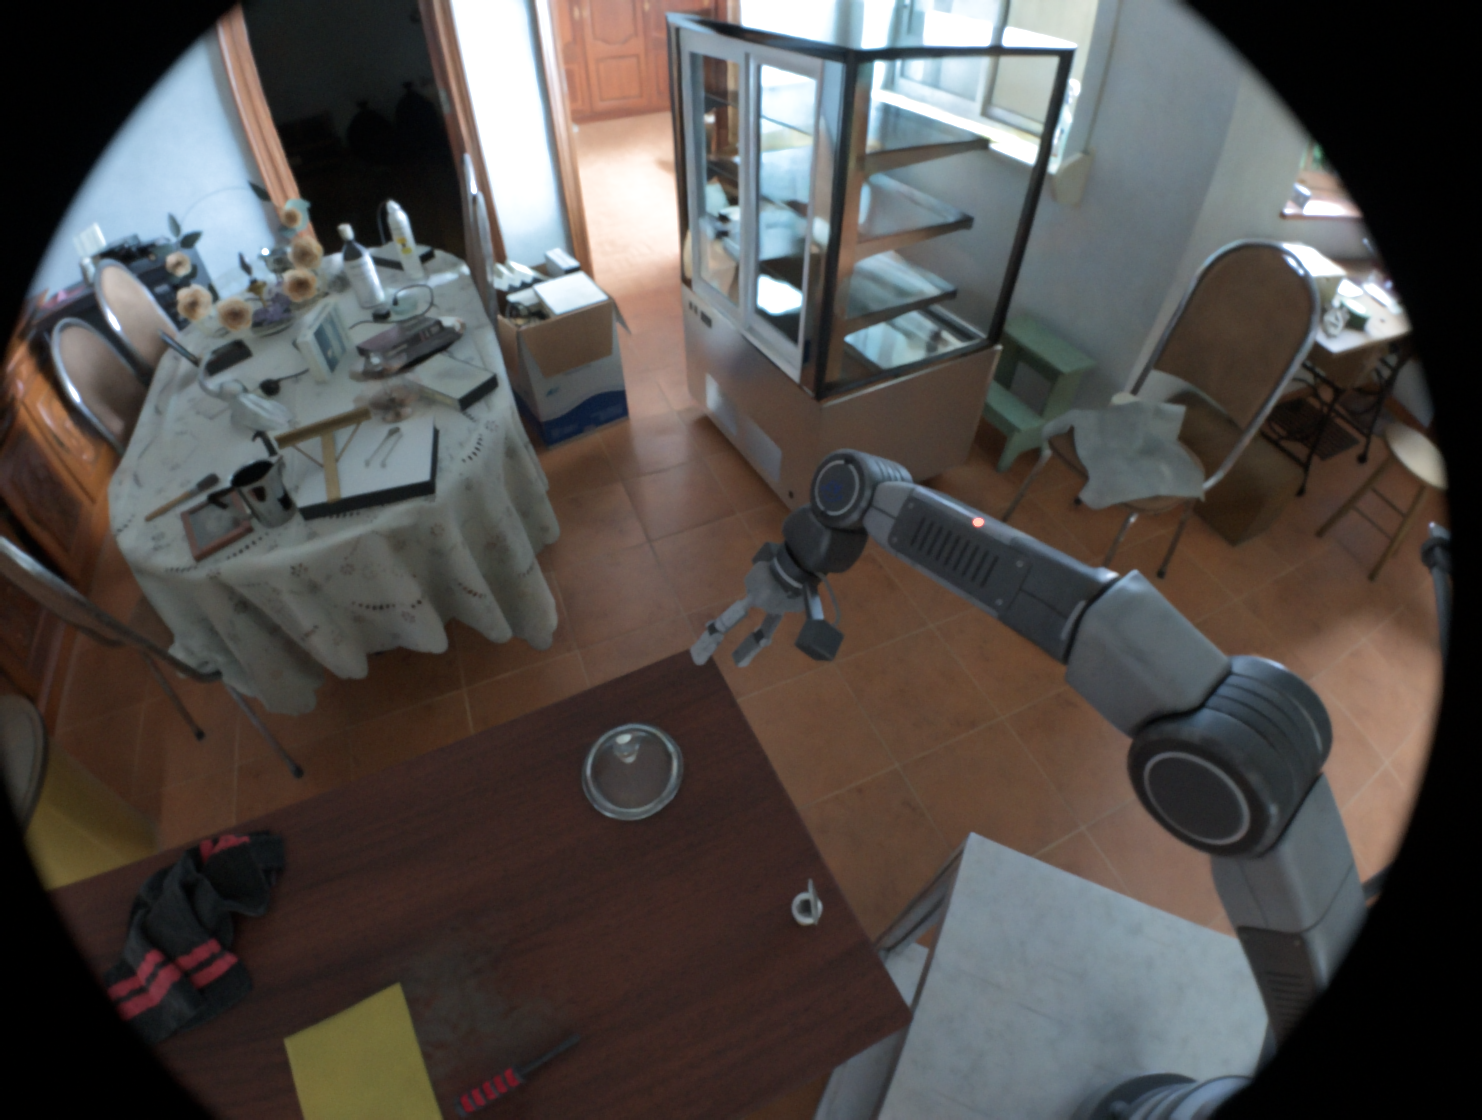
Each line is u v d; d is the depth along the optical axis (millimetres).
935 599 1953
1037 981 681
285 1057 533
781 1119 1130
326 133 5028
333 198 4805
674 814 696
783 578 517
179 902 563
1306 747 269
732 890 642
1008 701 1716
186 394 1499
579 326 2201
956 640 1852
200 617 1279
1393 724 1579
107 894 622
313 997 572
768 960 598
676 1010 571
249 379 1516
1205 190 1535
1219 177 1506
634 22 5350
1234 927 307
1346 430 2280
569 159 2634
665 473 2376
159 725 1715
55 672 1775
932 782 1576
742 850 669
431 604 1386
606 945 610
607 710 782
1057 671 1771
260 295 1630
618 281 3444
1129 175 1734
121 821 1351
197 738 1674
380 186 4906
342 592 1203
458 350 1551
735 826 685
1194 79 1416
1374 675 1695
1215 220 1619
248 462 1121
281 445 1224
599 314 2218
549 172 2651
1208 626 1850
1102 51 1636
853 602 1954
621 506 2264
